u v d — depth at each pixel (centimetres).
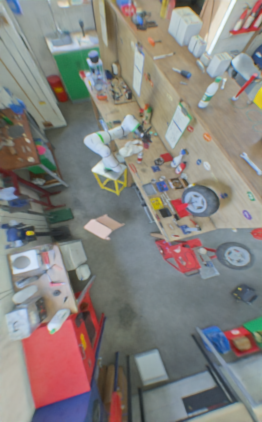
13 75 183.3
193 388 157.9
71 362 103.7
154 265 206.0
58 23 206.3
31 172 228.5
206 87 85.3
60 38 215.9
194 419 105.8
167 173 148.8
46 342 107.2
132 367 173.2
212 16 267.5
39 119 253.3
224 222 118.8
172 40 98.4
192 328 184.1
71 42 222.1
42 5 188.0
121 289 197.5
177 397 153.6
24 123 169.0
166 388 164.3
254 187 66.5
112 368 168.0
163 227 132.7
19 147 159.3
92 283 194.6
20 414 90.1
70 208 230.5
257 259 207.5
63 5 187.4
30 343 107.1
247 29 268.1
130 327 184.8
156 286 198.2
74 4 188.8
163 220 134.6
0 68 173.5
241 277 200.8
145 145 157.9
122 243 215.2
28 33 208.7
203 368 172.5
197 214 113.2
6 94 176.3
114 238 217.4
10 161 154.1
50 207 220.8
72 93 272.5
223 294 194.9
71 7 195.5
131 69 158.3
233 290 196.3
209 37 286.5
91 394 99.7
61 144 267.5
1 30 145.2
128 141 160.2
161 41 97.5
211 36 282.4
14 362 99.1
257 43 302.7
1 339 97.4
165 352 177.2
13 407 88.2
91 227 159.9
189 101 82.2
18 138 162.8
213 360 174.6
